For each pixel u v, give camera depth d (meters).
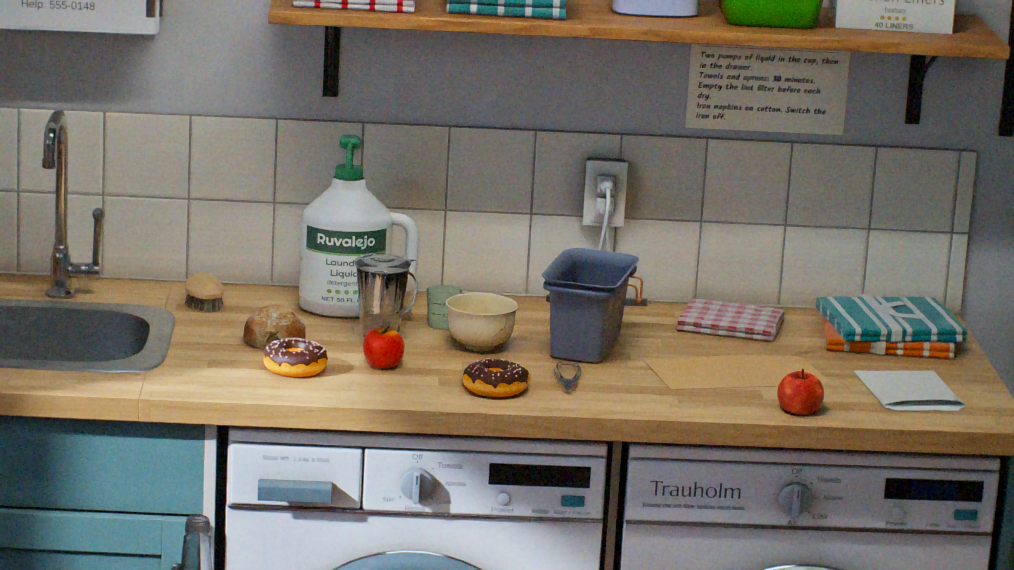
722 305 4.796
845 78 4.773
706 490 4.332
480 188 4.800
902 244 4.855
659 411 4.301
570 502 4.326
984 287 4.893
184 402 4.228
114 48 4.716
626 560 4.366
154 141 4.756
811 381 4.304
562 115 4.777
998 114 4.803
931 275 4.873
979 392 4.476
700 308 4.775
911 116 4.793
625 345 4.616
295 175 4.782
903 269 4.868
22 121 4.738
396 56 4.738
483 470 4.310
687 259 4.849
